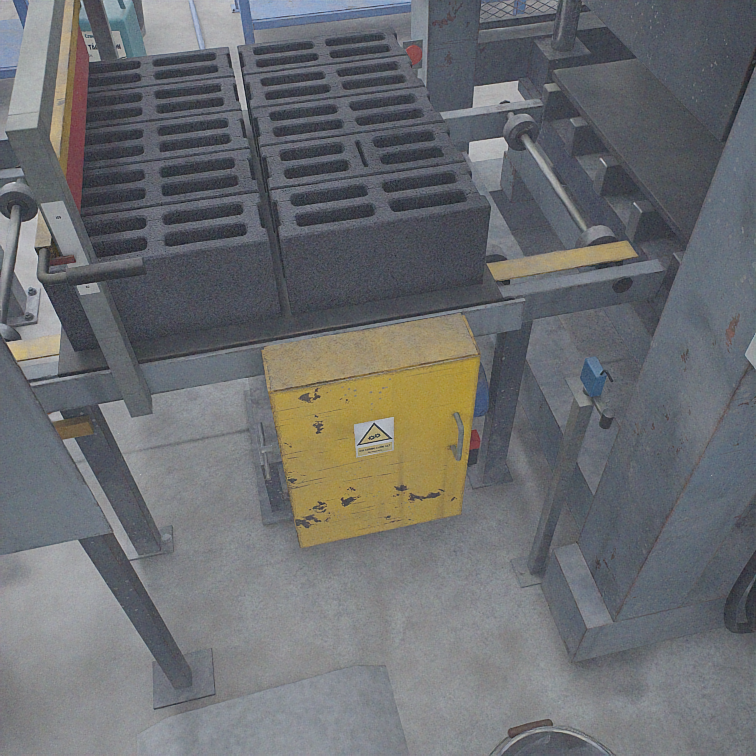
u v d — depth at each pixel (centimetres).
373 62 172.9
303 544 173.8
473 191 138.6
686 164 176.6
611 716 168.4
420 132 153.1
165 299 134.8
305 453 147.7
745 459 119.1
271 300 140.6
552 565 176.5
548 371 186.6
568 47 226.2
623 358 240.5
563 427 174.9
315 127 157.0
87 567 194.9
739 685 172.5
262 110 159.4
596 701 170.6
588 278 158.2
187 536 200.3
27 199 180.5
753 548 173.3
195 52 177.5
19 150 97.1
